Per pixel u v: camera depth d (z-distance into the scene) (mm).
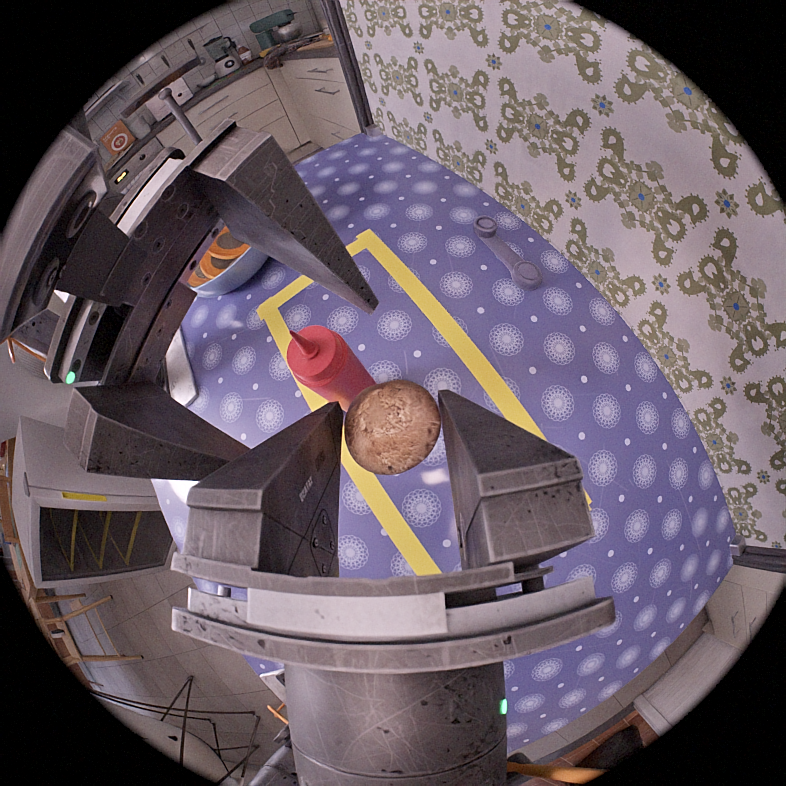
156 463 87
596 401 358
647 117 122
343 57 338
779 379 128
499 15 116
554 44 120
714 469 291
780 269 81
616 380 359
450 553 341
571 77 151
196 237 103
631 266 300
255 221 96
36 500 342
